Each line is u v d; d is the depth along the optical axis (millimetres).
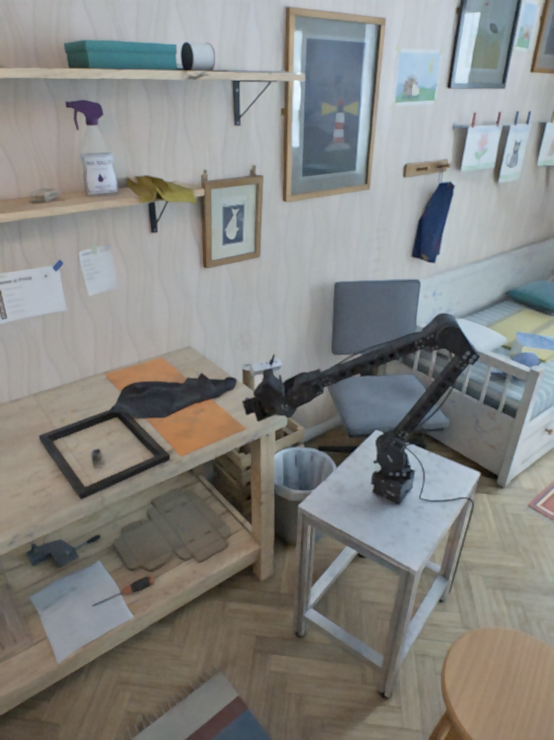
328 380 1370
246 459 2109
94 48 1245
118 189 1586
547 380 2488
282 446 2222
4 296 1536
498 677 1071
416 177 2476
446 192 2522
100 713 1554
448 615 1858
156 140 1636
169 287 1877
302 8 1740
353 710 1572
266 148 1897
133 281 1780
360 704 1587
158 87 1574
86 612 1626
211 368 1876
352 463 1659
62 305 1652
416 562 1320
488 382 2464
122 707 1570
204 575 1759
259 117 1829
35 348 1660
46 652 1513
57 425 1558
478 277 3112
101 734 1503
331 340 2566
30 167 1446
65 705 1572
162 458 1402
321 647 1748
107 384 1769
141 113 1574
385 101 2164
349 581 1982
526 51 2616
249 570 2021
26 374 1676
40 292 1598
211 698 1591
